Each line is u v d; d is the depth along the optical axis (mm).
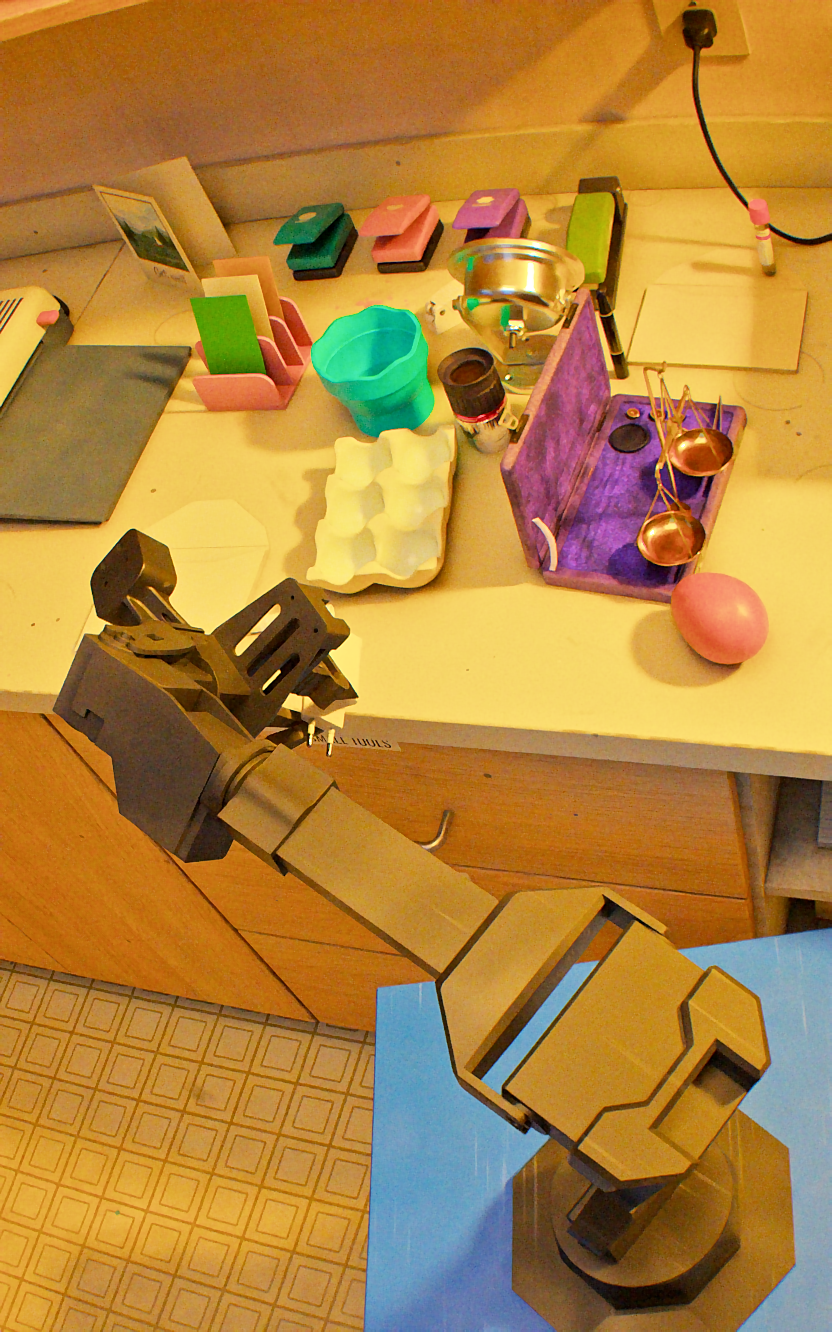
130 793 650
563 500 983
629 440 1003
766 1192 851
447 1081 1007
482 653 966
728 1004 507
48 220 1496
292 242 1243
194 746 627
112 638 673
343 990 1602
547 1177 925
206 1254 1760
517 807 1050
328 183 1317
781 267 1052
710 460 935
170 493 1200
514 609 975
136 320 1380
